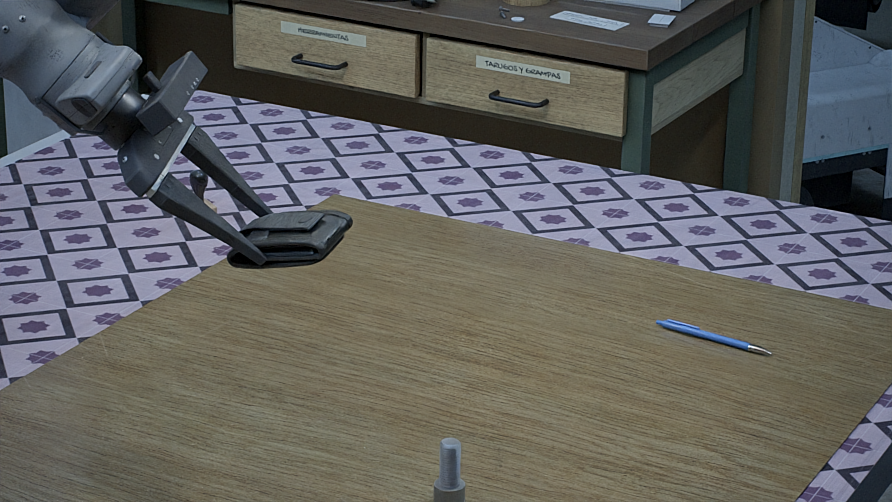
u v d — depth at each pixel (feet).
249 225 6.908
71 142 10.032
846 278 8.674
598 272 8.666
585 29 11.494
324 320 8.188
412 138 10.161
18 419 7.383
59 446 7.204
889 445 7.338
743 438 7.338
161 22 14.885
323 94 14.412
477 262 8.743
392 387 7.661
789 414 7.513
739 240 9.034
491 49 11.645
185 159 9.843
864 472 7.144
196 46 14.803
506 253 8.837
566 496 6.941
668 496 6.952
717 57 12.245
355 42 12.052
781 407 7.563
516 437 7.318
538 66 11.529
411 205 9.350
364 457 7.166
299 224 6.771
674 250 8.920
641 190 9.566
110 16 15.087
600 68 11.359
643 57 11.193
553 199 9.445
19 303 8.312
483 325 8.169
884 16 20.228
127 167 6.634
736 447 7.276
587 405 7.553
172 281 8.535
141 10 14.785
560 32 11.434
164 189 6.629
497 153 9.986
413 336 8.066
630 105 11.402
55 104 6.647
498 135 13.845
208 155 6.964
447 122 14.003
